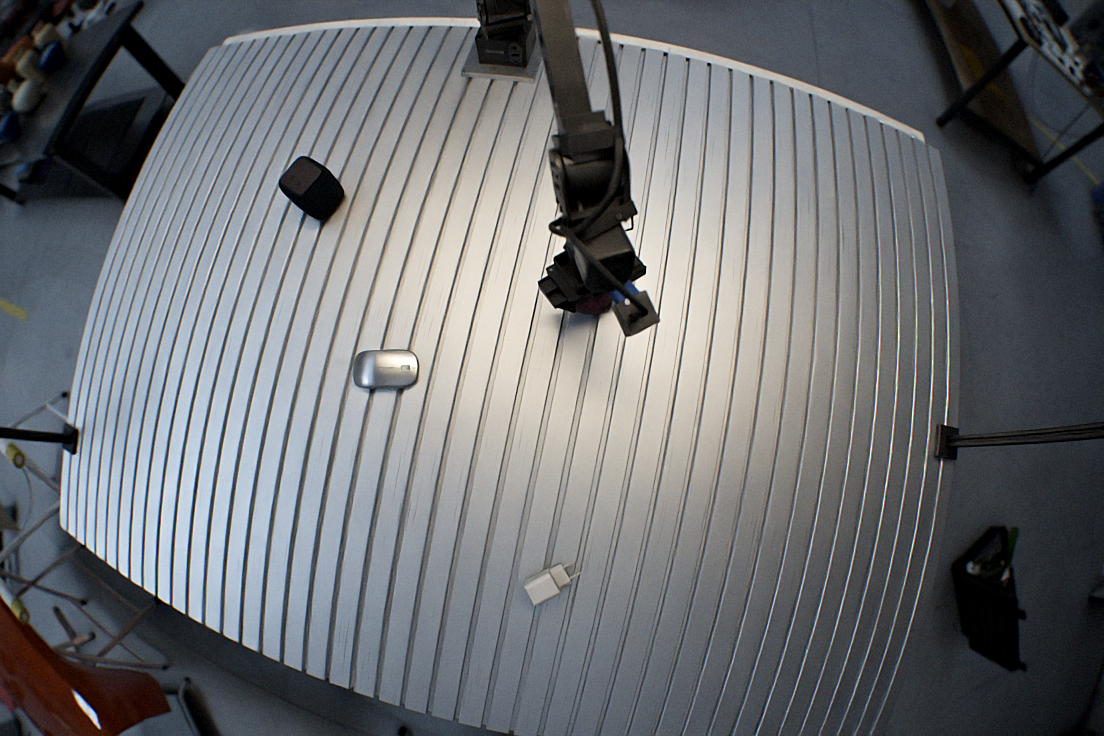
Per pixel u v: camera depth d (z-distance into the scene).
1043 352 1.578
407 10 1.829
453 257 0.728
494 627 0.645
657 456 0.682
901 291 0.722
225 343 0.717
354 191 0.748
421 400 0.695
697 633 0.642
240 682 1.380
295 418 0.690
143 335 0.712
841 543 0.659
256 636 0.634
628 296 0.455
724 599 0.649
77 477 0.668
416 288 0.720
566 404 0.694
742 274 0.736
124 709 0.688
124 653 1.365
